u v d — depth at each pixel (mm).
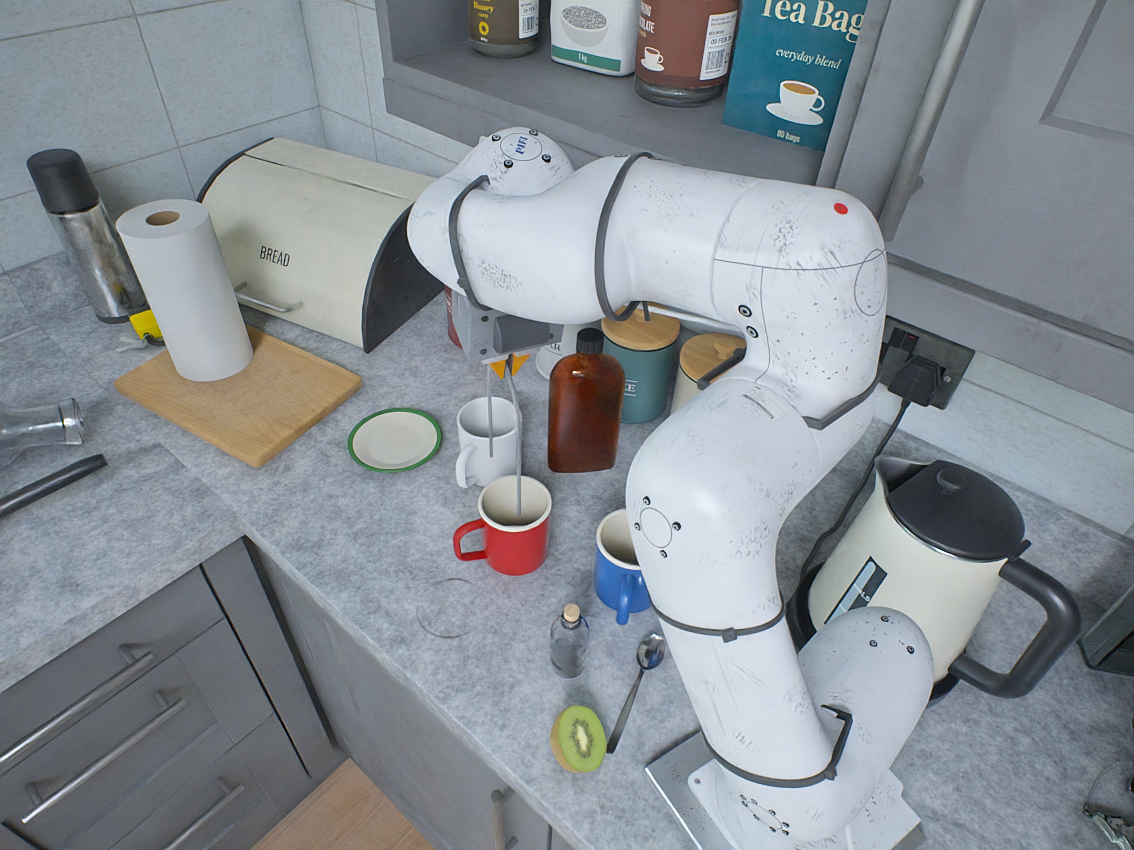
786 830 415
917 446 892
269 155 1246
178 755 1073
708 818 646
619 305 432
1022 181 408
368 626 793
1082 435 768
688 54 625
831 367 370
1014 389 791
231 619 1016
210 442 985
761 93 600
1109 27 356
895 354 853
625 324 972
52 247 1150
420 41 751
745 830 602
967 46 372
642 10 632
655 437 367
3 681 763
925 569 635
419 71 718
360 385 1078
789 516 926
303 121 1374
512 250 412
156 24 1114
